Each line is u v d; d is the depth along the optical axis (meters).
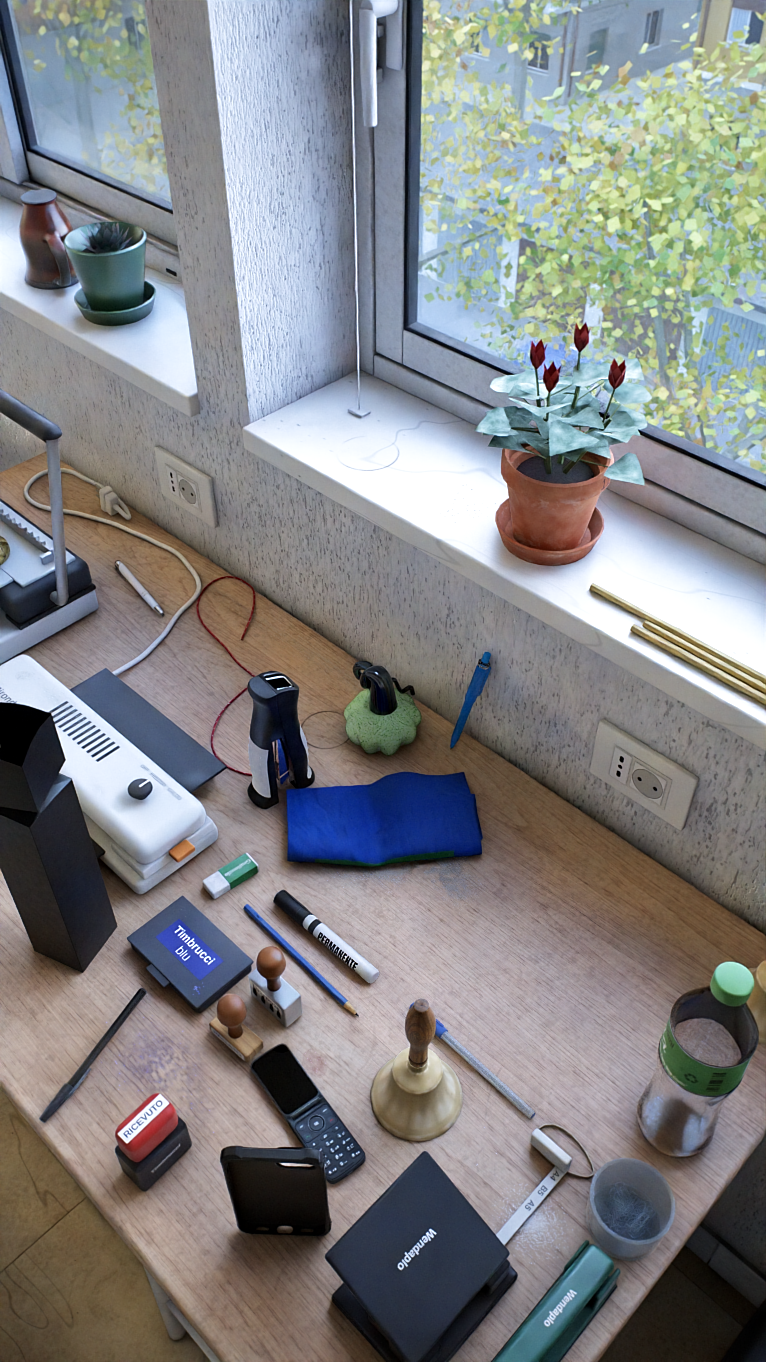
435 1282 0.831
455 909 1.136
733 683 0.989
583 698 1.144
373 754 1.290
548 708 1.195
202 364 1.333
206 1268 0.893
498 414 1.057
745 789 1.042
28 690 1.268
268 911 1.136
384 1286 0.819
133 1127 0.897
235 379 1.299
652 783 1.117
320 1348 0.851
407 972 1.084
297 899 1.146
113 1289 1.563
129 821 1.130
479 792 1.247
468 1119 0.979
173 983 1.059
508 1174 0.944
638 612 1.060
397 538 1.232
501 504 1.159
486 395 1.278
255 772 1.205
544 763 1.252
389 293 1.305
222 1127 0.975
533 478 1.089
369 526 1.258
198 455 1.452
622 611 1.070
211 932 1.099
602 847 1.191
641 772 1.121
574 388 1.062
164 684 1.377
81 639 1.438
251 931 1.119
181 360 1.434
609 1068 1.011
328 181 1.226
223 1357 0.849
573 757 1.208
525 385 1.072
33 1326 1.530
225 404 1.342
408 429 1.310
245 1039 1.018
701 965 1.087
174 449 1.490
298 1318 0.866
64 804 0.964
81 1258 1.593
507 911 1.134
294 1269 0.892
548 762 1.246
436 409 1.341
